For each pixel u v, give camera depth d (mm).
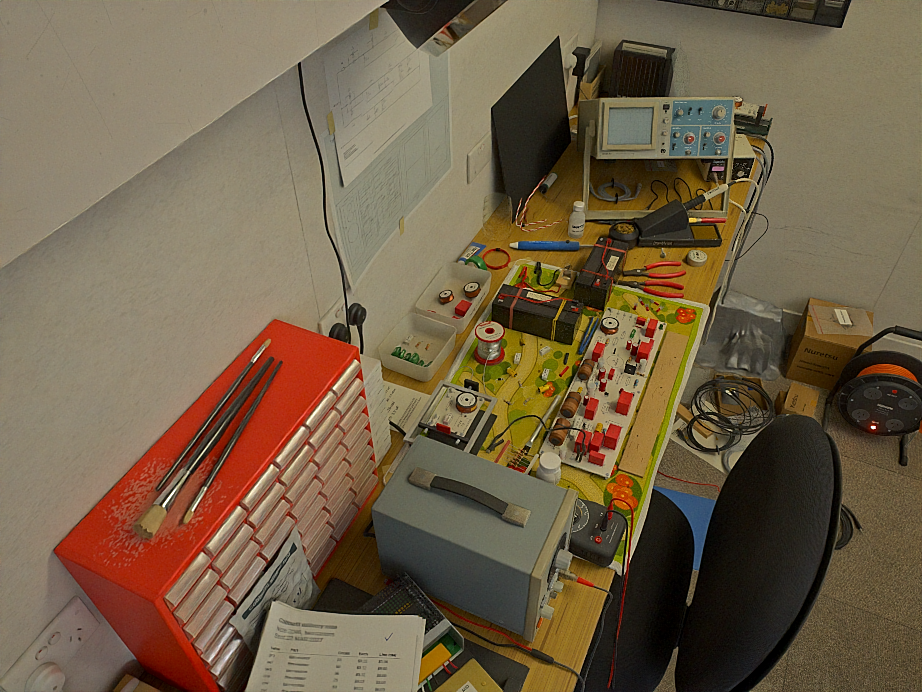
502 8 1543
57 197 381
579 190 1941
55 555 839
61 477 812
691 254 1714
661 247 1764
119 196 770
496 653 1064
